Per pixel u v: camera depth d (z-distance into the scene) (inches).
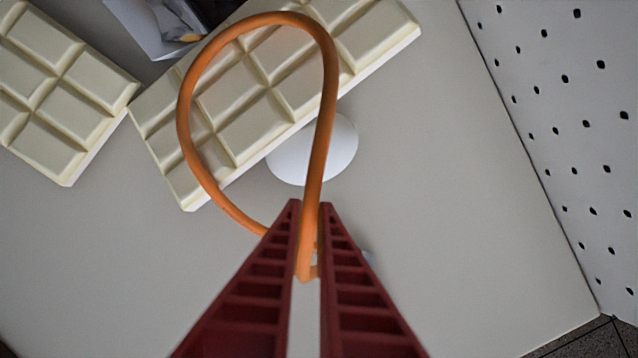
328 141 6.48
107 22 10.37
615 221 9.05
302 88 8.46
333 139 9.11
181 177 9.07
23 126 9.60
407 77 10.80
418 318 10.70
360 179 10.68
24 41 9.53
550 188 10.80
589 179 9.24
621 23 6.84
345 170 10.66
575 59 8.10
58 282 10.18
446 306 10.75
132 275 10.29
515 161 10.93
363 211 10.67
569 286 10.96
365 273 4.89
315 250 10.09
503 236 10.88
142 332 10.28
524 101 10.21
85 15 10.34
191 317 10.36
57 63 9.57
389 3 8.12
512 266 10.88
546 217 10.96
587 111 8.40
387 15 8.11
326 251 5.26
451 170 10.82
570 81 8.48
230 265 10.44
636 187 8.08
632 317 9.97
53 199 10.21
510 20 9.37
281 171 9.21
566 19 7.87
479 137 10.89
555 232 10.96
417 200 10.76
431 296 10.73
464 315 10.78
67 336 10.17
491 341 10.81
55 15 10.29
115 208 10.30
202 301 10.38
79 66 9.59
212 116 9.00
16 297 10.12
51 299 10.17
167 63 10.44
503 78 10.60
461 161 10.85
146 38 9.66
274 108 8.62
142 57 10.40
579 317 10.96
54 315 10.16
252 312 4.13
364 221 10.66
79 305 10.20
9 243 10.13
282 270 4.87
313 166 6.40
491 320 10.82
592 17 7.31
